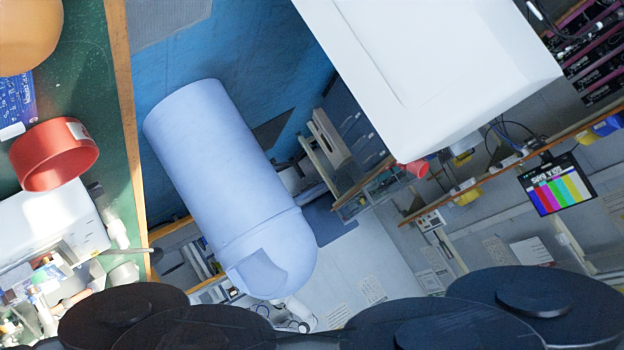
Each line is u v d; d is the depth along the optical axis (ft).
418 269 17.732
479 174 12.950
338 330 0.180
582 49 6.459
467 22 4.664
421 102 5.064
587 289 0.184
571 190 9.724
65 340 0.207
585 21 6.263
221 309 0.205
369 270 18.142
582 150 10.147
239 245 8.263
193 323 0.196
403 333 0.171
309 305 17.830
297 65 10.341
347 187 18.637
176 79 8.151
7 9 0.867
